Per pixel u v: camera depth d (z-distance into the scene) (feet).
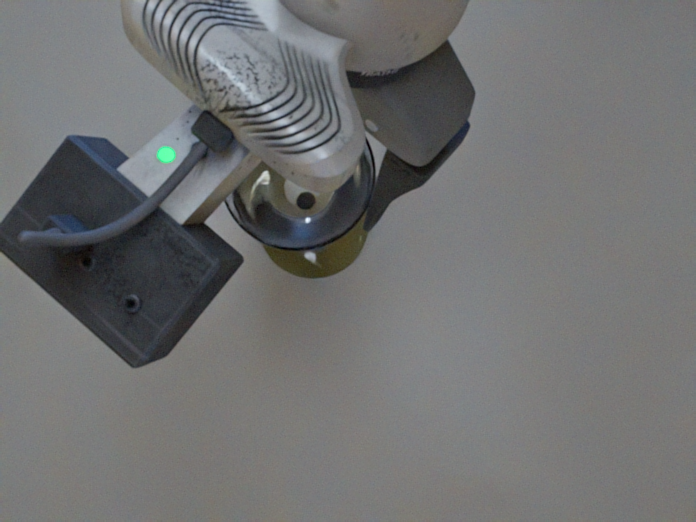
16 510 2.350
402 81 1.494
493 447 2.341
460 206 2.404
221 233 2.410
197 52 1.294
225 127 1.328
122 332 1.362
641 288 2.373
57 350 2.388
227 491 2.344
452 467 2.338
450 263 2.390
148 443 2.360
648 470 2.327
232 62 1.295
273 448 2.352
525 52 2.440
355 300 2.385
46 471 2.358
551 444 2.339
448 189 2.409
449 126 1.553
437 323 2.375
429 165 1.621
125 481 2.352
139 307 1.351
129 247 1.355
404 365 2.366
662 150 2.407
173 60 1.315
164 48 1.314
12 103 2.456
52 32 2.473
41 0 2.482
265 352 2.377
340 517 2.332
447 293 2.382
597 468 2.330
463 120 1.592
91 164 1.357
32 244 1.233
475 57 2.442
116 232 1.307
